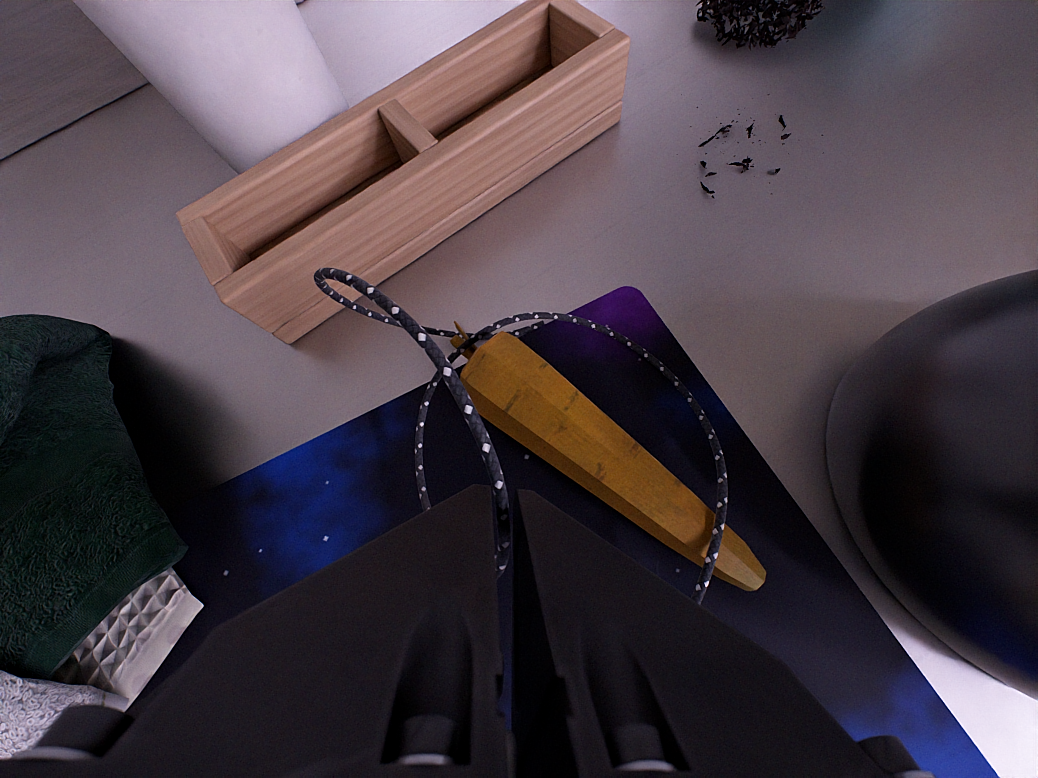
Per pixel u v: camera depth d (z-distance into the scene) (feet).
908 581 0.380
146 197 0.777
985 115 0.616
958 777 0.362
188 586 0.500
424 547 0.209
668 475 0.419
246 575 0.497
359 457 0.533
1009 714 0.379
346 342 0.609
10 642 0.422
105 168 0.822
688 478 0.476
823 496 0.460
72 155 0.850
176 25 0.484
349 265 0.573
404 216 0.568
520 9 0.631
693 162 0.651
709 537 0.399
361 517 0.505
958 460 0.331
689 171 0.646
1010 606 0.312
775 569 0.433
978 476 0.320
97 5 0.465
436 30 0.855
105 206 0.781
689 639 0.173
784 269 0.566
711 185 0.631
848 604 0.415
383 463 0.526
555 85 0.564
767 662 0.167
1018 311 0.348
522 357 0.452
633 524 0.465
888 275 0.544
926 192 0.582
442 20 0.865
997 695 0.385
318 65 0.630
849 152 0.622
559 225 0.639
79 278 0.722
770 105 0.674
